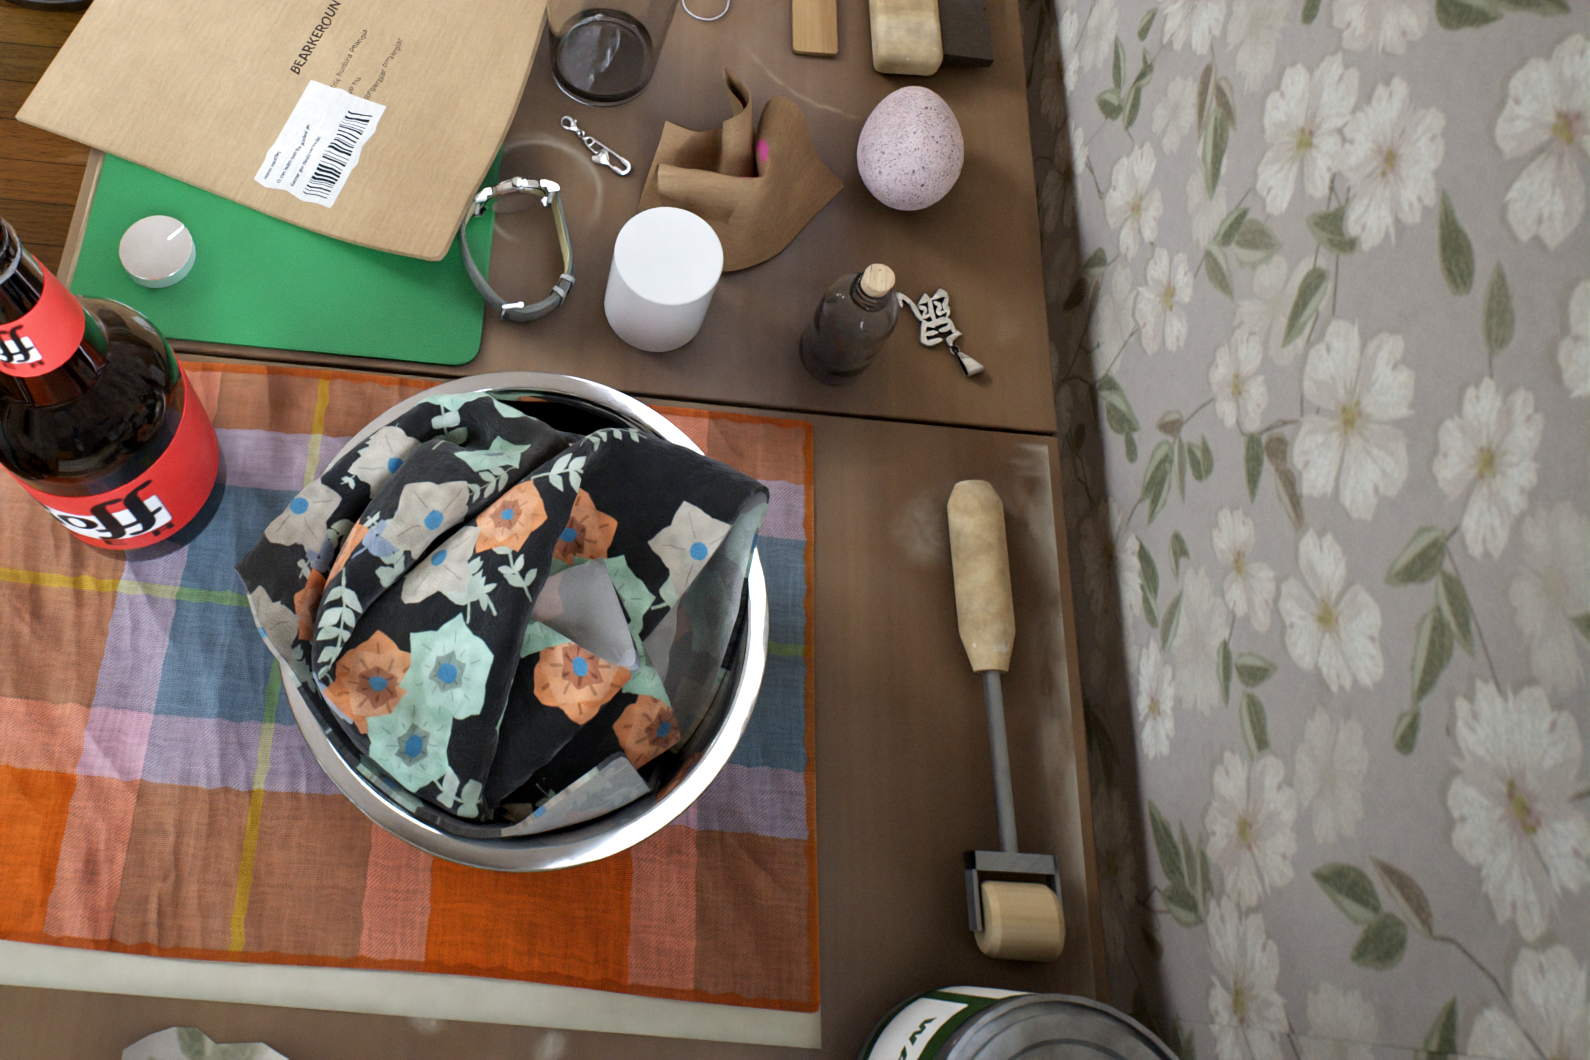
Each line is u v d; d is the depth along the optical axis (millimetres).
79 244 773
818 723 671
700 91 835
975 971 624
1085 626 769
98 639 675
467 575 582
